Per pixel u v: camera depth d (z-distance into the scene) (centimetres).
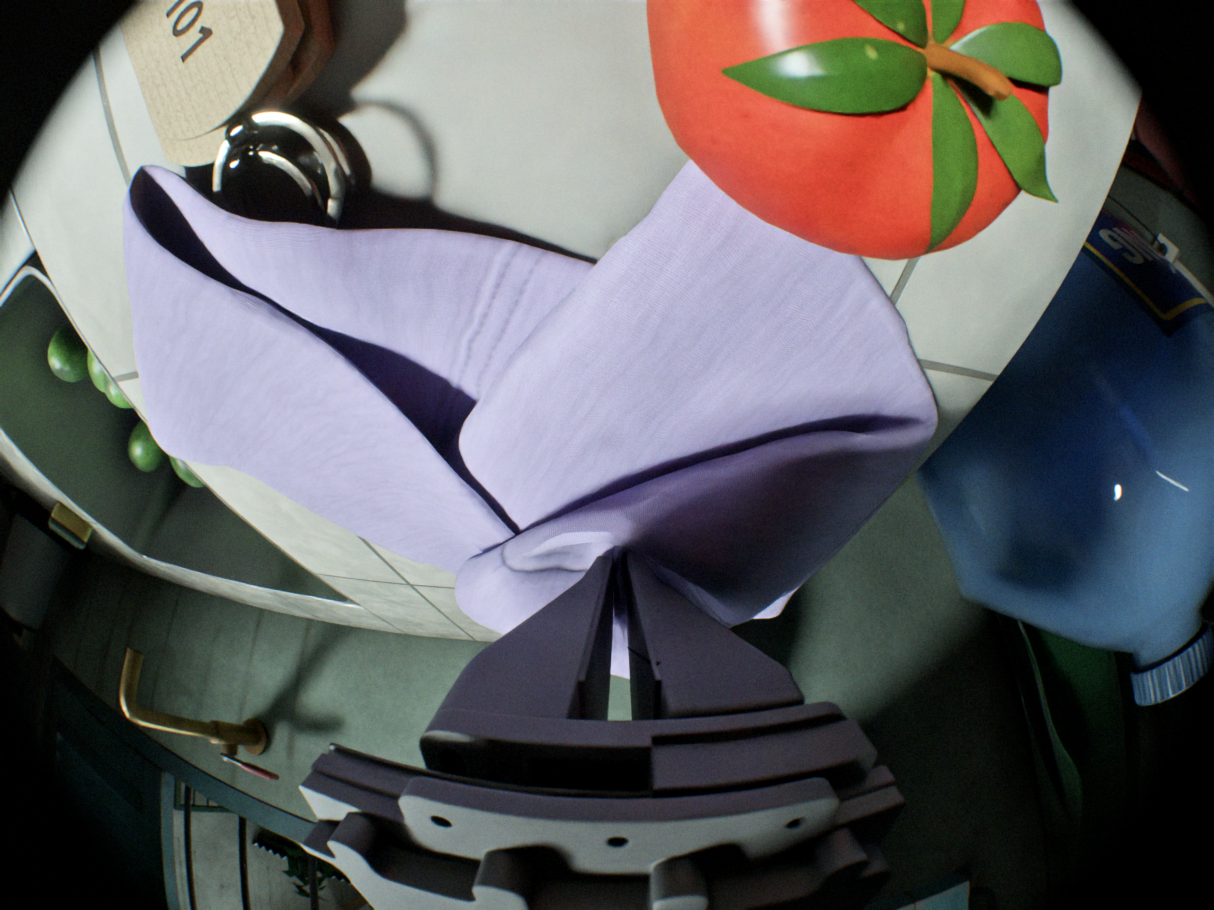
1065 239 5.5
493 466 10.0
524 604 10.6
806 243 6.5
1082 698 23.9
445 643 40.2
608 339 7.4
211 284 5.3
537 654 6.2
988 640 39.2
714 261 6.5
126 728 21.3
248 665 34.1
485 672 5.6
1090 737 19.1
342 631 39.3
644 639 7.0
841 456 9.7
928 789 27.9
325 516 16.0
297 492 14.2
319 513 15.8
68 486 17.9
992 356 9.5
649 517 9.0
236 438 10.3
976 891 13.8
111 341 7.1
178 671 30.3
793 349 8.6
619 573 11.3
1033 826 18.2
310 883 21.2
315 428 10.5
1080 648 27.7
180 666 30.9
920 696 35.9
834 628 42.6
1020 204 5.4
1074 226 5.1
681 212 6.0
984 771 27.2
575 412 8.8
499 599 10.4
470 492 10.4
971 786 26.4
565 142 5.9
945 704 34.6
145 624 32.4
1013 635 38.8
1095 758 16.3
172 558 29.9
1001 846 18.5
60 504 18.3
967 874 17.5
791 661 40.3
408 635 40.3
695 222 6.1
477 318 8.3
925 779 28.8
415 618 32.9
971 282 7.5
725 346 8.2
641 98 5.2
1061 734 24.2
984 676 35.9
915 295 8.2
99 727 18.7
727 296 7.1
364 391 8.4
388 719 34.0
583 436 9.5
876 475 10.2
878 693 36.9
